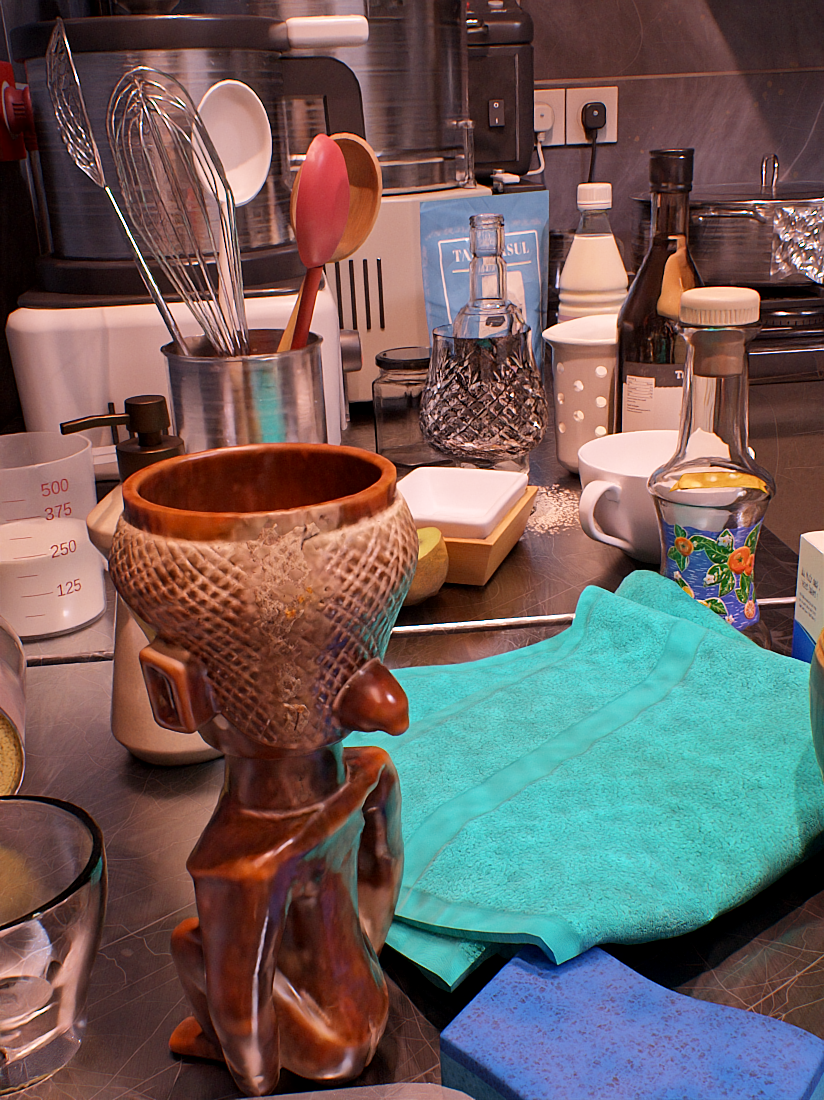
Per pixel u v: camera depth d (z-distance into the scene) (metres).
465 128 1.225
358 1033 0.364
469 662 0.612
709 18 1.847
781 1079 0.333
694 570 0.606
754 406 1.458
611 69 1.860
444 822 0.452
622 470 0.835
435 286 1.054
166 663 0.296
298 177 0.730
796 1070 0.336
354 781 0.350
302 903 0.346
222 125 0.785
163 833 0.512
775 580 0.752
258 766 0.330
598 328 1.016
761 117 1.908
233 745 0.319
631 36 1.846
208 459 0.344
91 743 0.590
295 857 0.325
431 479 0.854
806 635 0.559
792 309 1.599
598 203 1.056
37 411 0.876
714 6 1.841
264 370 0.705
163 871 0.486
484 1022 0.359
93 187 0.870
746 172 1.936
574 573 0.779
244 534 0.285
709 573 0.604
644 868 0.420
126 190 0.642
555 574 0.779
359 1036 0.364
